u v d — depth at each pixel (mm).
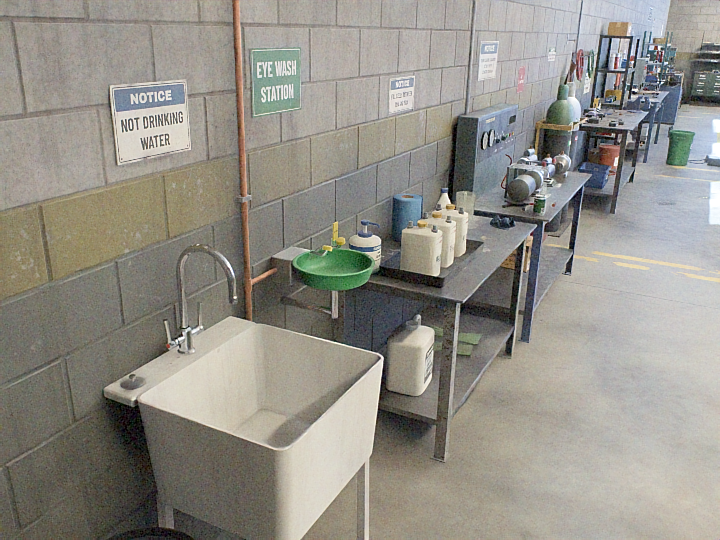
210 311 2148
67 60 1503
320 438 1679
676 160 9596
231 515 1707
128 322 1826
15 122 1415
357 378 2050
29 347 1550
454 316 2639
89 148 1602
